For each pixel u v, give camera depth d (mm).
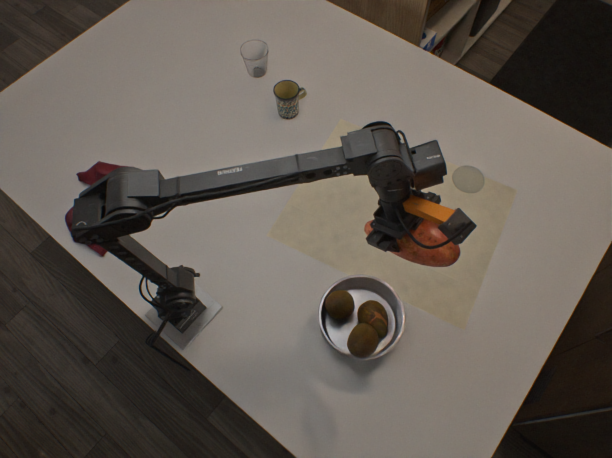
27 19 2950
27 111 1500
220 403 1873
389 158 654
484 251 1250
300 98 1444
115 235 698
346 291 1128
